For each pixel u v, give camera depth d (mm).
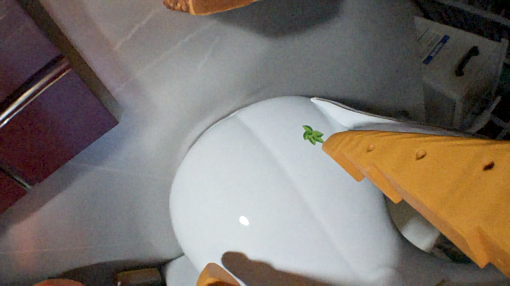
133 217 118
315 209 71
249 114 91
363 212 71
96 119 76
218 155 82
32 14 54
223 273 66
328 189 72
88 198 101
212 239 77
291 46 104
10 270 101
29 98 64
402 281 55
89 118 74
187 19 80
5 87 58
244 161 78
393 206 178
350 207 71
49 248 105
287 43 102
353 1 104
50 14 62
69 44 67
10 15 50
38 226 96
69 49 66
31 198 88
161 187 115
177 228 89
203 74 94
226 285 62
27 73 59
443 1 999
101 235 115
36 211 92
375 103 156
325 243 68
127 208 113
